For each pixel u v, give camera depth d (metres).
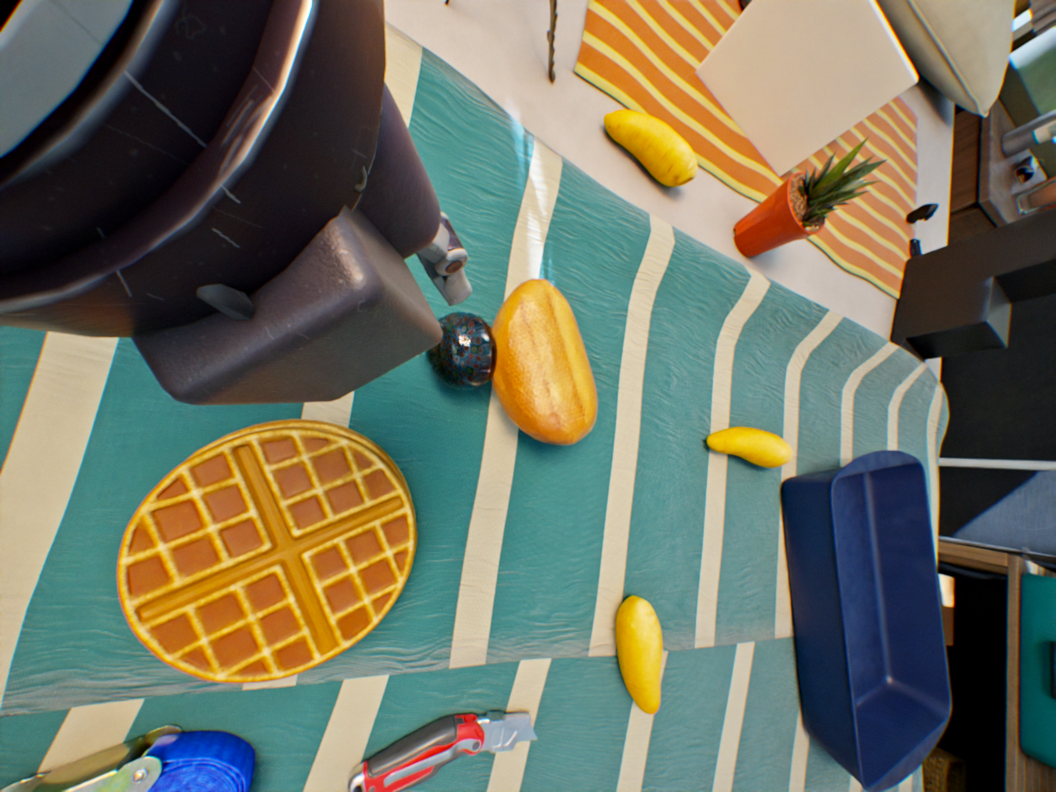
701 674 0.414
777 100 0.468
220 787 0.218
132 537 0.200
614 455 0.383
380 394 0.292
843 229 0.611
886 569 0.555
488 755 0.309
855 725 0.406
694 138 0.472
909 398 0.646
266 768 0.247
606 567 0.369
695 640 0.411
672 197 0.451
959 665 1.429
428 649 0.293
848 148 0.637
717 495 0.442
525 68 0.376
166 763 0.211
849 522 0.548
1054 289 0.544
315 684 0.263
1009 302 0.586
